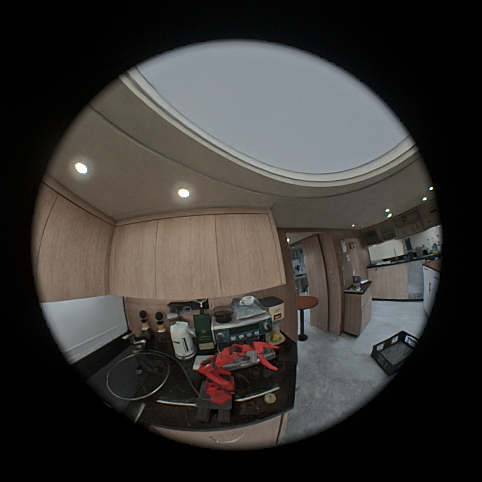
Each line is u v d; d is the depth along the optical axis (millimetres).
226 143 320
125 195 318
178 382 227
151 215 525
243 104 168
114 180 220
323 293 1364
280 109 175
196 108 162
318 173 468
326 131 209
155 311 636
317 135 243
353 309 859
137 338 491
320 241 1499
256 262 570
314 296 1558
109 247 400
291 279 978
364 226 1393
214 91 117
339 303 1047
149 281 435
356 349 478
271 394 164
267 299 728
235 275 532
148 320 595
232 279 524
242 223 616
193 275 494
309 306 1169
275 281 561
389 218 875
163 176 312
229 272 531
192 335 487
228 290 506
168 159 258
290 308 895
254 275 550
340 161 337
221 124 237
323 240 1434
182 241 526
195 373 313
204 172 359
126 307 554
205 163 318
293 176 466
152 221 518
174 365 342
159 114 110
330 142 253
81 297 152
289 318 865
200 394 170
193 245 532
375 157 196
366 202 528
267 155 389
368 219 966
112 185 234
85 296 176
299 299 1535
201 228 564
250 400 159
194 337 485
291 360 348
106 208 324
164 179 328
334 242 1271
